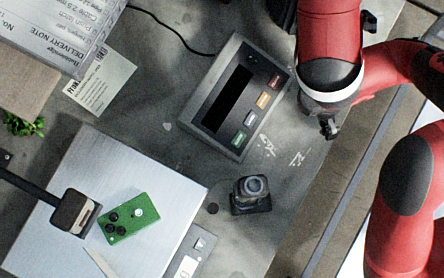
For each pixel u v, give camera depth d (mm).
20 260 1620
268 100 1708
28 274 1614
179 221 1638
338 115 1746
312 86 1051
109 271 1535
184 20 1787
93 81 1755
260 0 1797
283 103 1751
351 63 1038
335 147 2646
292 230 2591
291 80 1731
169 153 1727
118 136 1733
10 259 1620
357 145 2648
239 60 1690
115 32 1780
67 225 1150
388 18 1791
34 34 1228
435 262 1331
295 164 1724
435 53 1293
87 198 1169
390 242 1166
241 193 1369
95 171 1657
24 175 1714
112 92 1750
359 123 2663
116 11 1236
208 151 1728
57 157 1723
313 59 1040
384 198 1102
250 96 1699
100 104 1745
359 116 2668
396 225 1117
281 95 1723
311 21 1022
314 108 1499
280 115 1745
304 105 1501
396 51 1394
